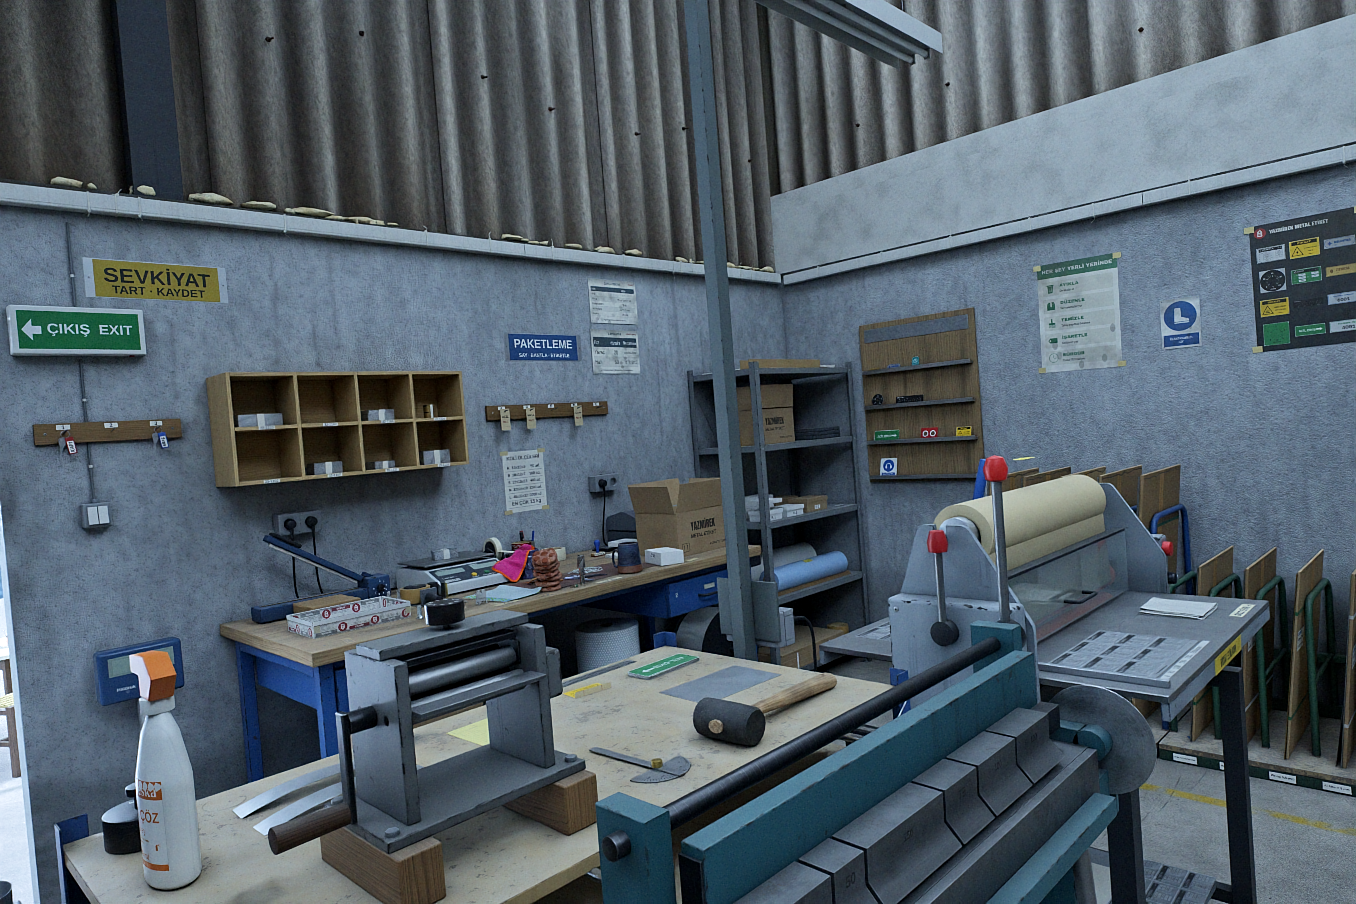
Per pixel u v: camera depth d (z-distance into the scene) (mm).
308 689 2498
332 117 3201
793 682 1537
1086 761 1113
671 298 4373
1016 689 1147
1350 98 3153
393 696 909
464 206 3599
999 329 4137
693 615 4117
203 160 2892
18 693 2438
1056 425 3981
